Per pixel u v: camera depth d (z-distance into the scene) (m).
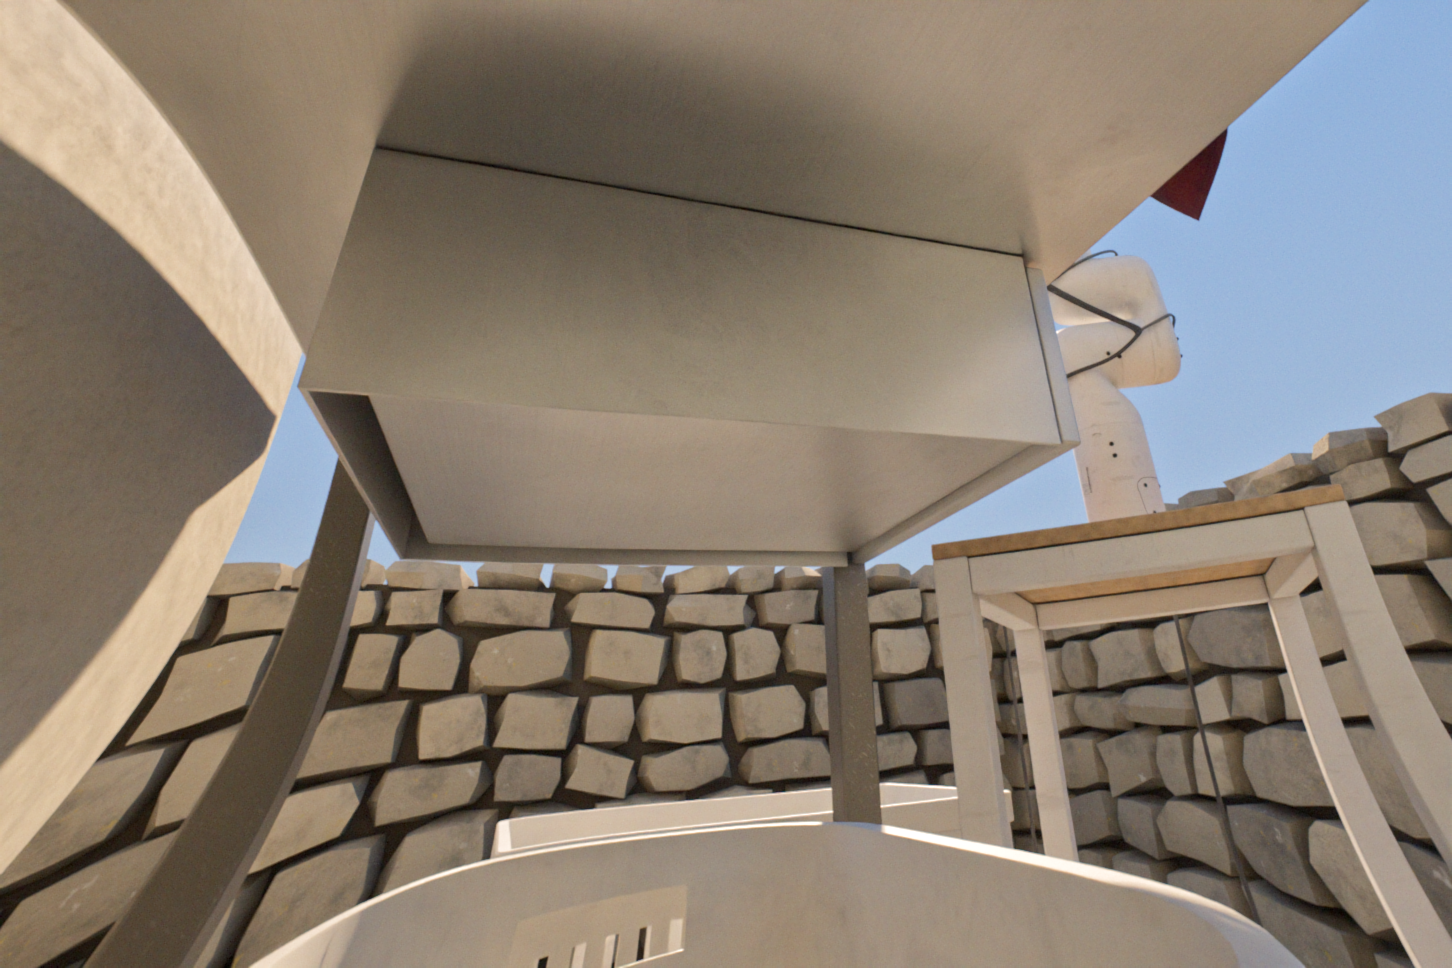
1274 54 0.432
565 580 2.605
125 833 2.105
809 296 0.510
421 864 2.109
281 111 0.420
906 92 0.440
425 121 0.435
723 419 0.445
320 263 0.550
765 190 0.510
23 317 0.422
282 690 0.639
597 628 2.614
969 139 0.479
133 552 0.544
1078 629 2.695
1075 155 0.500
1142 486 0.934
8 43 0.401
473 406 0.437
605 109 0.437
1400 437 1.739
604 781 2.334
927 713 2.796
